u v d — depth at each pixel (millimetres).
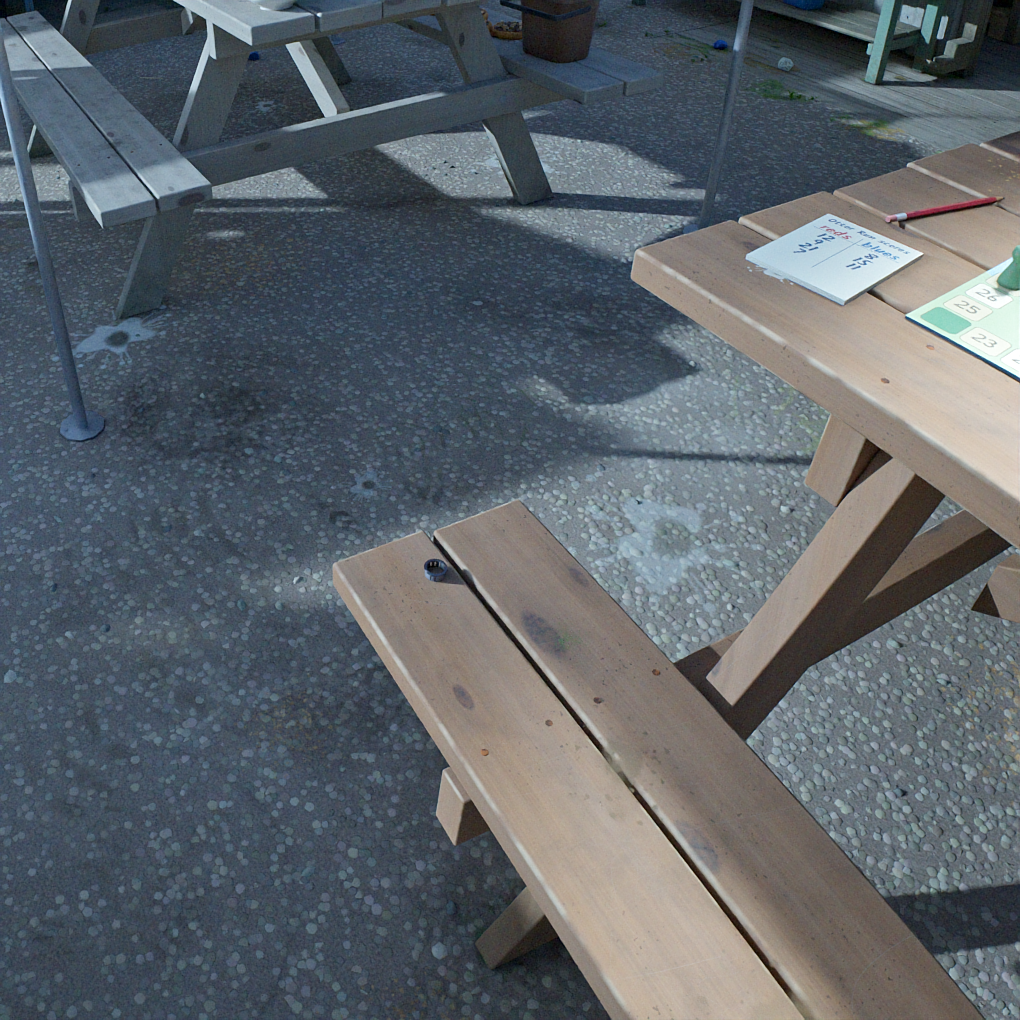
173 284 2381
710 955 614
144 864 1161
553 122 2949
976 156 964
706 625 1332
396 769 1224
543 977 977
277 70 3701
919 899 950
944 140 2549
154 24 3164
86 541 1663
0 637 1505
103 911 1115
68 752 1313
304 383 1966
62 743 1326
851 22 3064
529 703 816
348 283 2277
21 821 1231
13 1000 1036
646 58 3361
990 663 1181
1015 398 636
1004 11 3175
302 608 1476
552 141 2827
